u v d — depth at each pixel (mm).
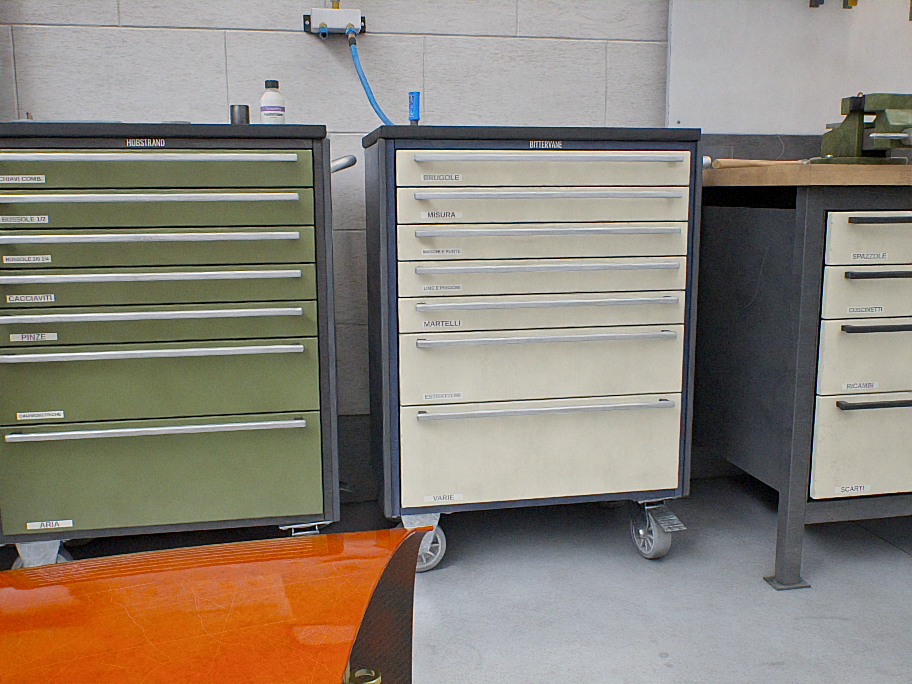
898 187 1827
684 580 1967
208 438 1808
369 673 686
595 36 2388
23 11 2118
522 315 1891
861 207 1819
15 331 1705
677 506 2429
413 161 1796
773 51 2392
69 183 1681
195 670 489
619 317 1934
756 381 2085
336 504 1894
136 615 537
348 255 2359
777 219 1971
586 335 1891
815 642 1693
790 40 2396
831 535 2218
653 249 1923
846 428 1868
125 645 509
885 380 1867
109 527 1800
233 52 2223
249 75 2239
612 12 2386
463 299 1862
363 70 2289
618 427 1975
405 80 2313
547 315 1902
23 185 1666
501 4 2327
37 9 2123
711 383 2308
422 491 1913
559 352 1921
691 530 2257
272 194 1722
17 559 1839
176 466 1805
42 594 568
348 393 2419
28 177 1665
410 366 1863
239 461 1828
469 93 2350
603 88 2415
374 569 592
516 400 1931
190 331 1767
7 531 1763
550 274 1888
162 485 1806
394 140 1803
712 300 2286
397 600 809
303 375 1824
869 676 1573
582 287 1907
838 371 1842
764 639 1706
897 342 1857
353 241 2355
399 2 2278
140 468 1792
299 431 1841
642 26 2408
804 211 1797
